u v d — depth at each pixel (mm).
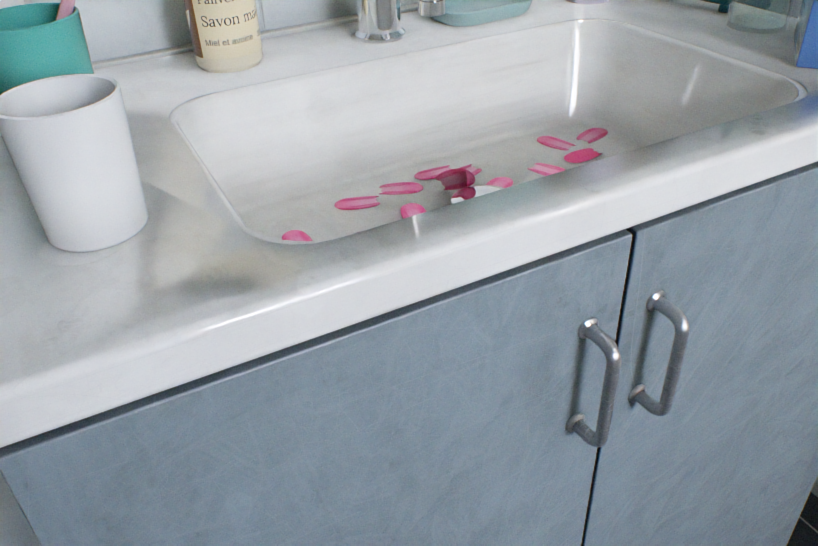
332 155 706
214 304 370
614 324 524
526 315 471
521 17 786
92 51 702
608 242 475
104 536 393
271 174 685
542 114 806
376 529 510
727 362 637
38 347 346
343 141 706
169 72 678
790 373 713
